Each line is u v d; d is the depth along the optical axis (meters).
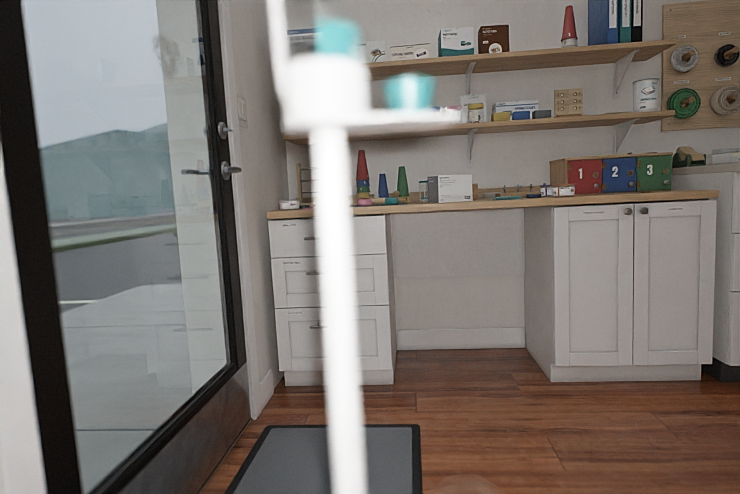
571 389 1.975
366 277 2.011
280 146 2.409
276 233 2.017
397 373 2.246
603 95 2.349
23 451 0.765
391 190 2.492
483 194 2.357
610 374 2.031
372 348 2.044
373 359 2.042
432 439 1.636
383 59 2.247
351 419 0.518
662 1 2.278
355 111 0.467
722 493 1.282
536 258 2.206
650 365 2.012
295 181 2.531
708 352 1.916
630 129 2.355
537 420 1.730
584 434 1.618
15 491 0.746
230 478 1.468
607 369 2.030
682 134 2.337
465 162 2.443
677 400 1.829
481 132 2.364
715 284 1.951
